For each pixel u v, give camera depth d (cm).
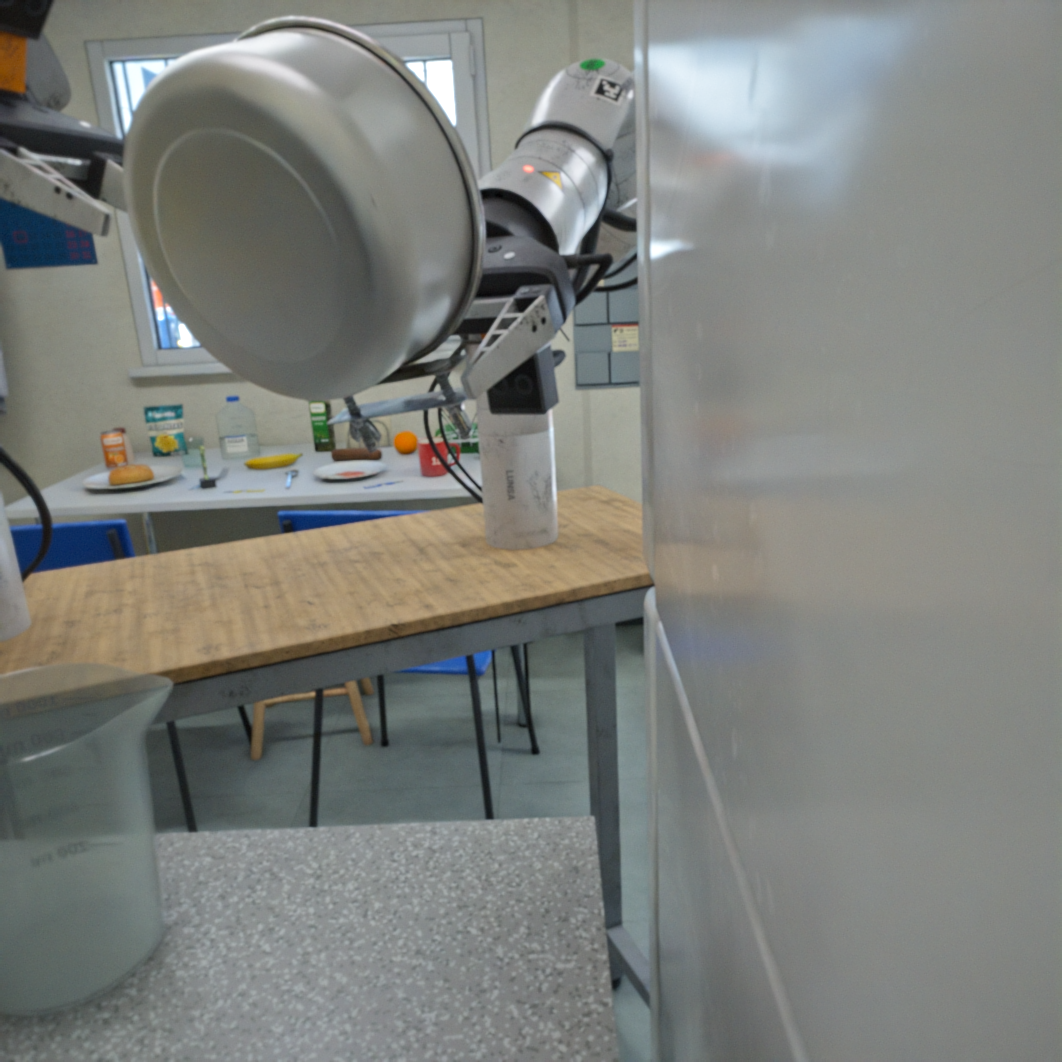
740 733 26.7
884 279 13.9
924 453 12.7
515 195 54.3
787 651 20.8
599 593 94.8
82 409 294.1
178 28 260.9
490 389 56.4
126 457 269.3
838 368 16.3
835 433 16.6
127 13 259.8
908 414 13.2
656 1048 60.0
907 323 13.1
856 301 15.2
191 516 304.8
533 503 105.4
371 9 259.2
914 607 13.4
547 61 263.0
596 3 258.5
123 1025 44.2
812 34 16.8
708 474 29.9
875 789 15.4
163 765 240.1
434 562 103.7
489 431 103.6
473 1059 41.2
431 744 243.4
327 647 84.2
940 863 12.9
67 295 283.3
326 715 262.6
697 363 31.0
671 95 33.9
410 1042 42.3
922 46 12.2
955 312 11.6
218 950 48.8
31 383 291.6
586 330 285.4
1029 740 10.3
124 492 238.2
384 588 96.0
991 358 10.7
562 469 299.3
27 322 285.9
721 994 32.3
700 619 33.0
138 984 46.7
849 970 17.3
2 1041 43.6
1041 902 10.2
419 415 294.1
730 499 26.5
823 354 17.1
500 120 267.7
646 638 53.0
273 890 53.3
